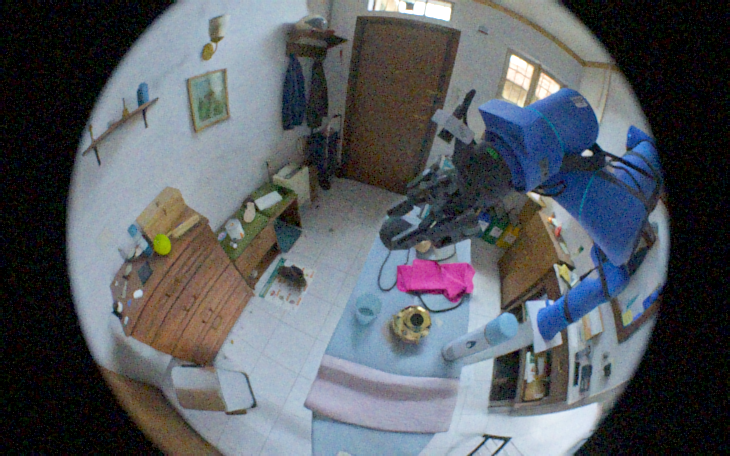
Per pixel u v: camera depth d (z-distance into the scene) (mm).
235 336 1043
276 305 1295
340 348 417
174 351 486
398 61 1336
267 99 1155
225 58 575
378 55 1340
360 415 294
